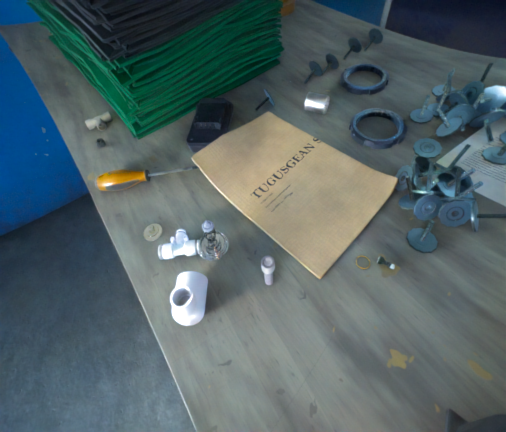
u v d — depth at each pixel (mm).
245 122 645
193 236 482
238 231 480
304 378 352
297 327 385
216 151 559
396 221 464
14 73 1253
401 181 490
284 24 894
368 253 437
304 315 393
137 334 1192
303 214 482
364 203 484
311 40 823
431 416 327
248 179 536
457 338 366
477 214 435
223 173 540
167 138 636
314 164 546
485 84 630
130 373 1113
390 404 333
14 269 1427
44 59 876
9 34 955
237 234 476
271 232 467
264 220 482
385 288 405
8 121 1318
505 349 360
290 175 535
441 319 378
